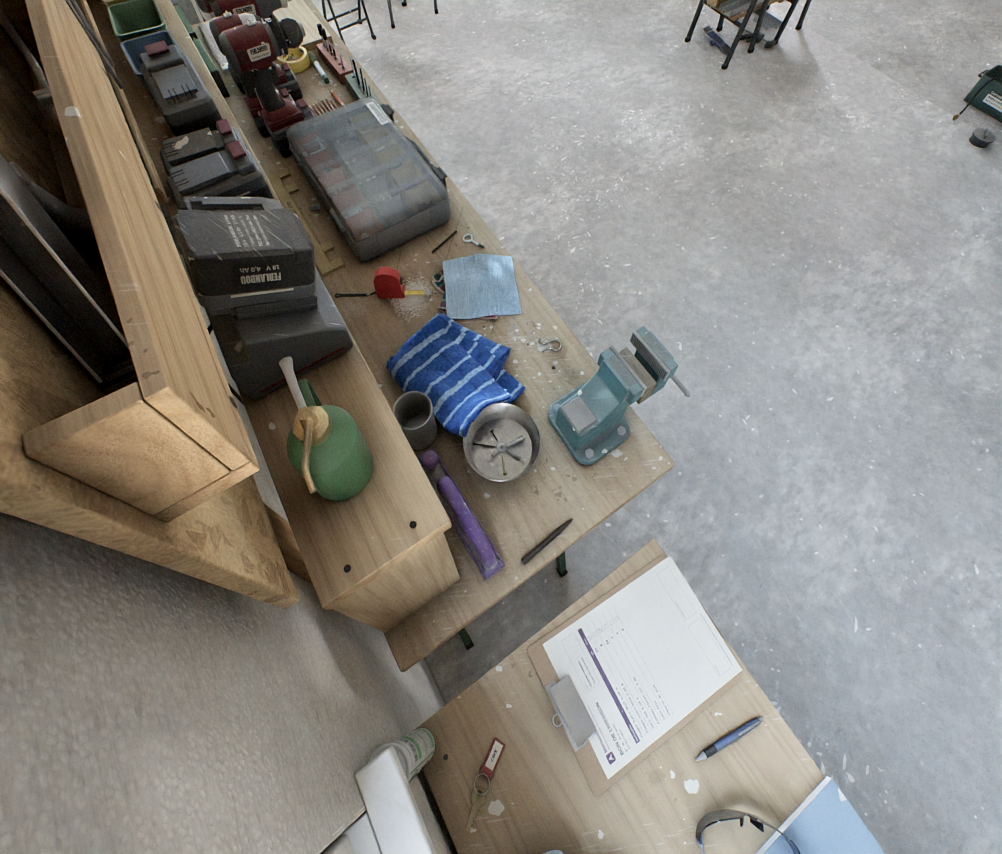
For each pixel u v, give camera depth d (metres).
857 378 1.987
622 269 2.234
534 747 0.706
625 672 0.750
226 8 1.104
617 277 2.211
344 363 0.588
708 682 0.745
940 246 2.334
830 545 1.672
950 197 2.492
